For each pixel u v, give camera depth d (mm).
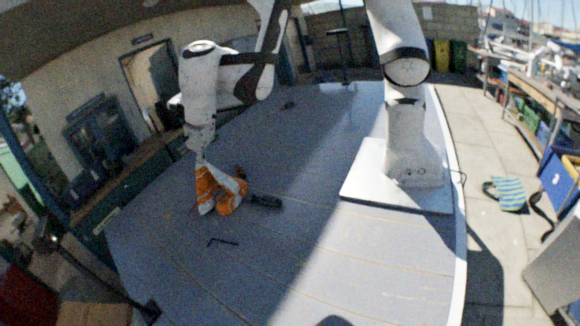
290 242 467
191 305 358
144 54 3320
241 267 434
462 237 322
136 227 644
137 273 451
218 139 1146
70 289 1114
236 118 1389
